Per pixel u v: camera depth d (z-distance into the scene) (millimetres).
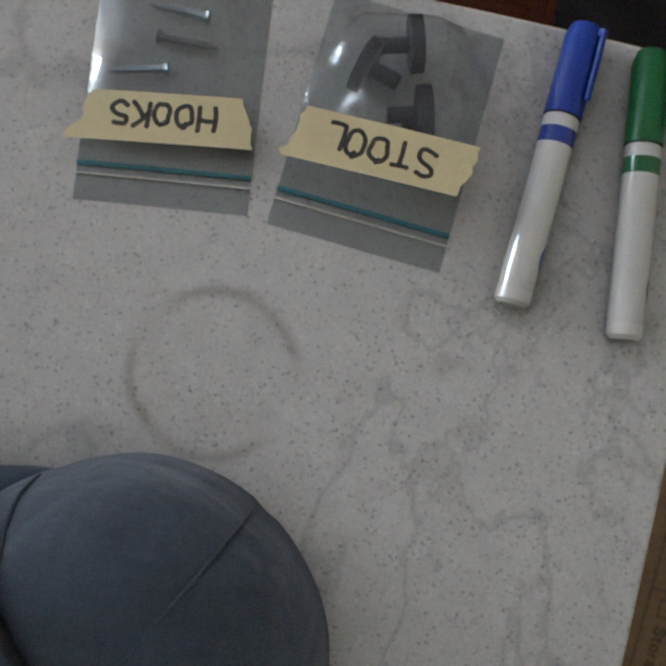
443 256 383
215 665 295
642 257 367
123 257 383
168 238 383
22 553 286
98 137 373
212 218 384
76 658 275
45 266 383
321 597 378
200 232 383
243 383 381
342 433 380
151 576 294
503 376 382
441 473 380
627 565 379
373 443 380
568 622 378
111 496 316
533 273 368
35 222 383
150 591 290
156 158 384
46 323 382
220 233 383
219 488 356
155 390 381
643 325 370
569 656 377
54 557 286
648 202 367
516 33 387
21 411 380
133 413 380
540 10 1181
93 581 284
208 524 325
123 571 290
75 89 386
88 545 292
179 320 382
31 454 380
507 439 381
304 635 340
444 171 353
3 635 264
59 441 380
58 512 303
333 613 377
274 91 386
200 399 381
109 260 383
